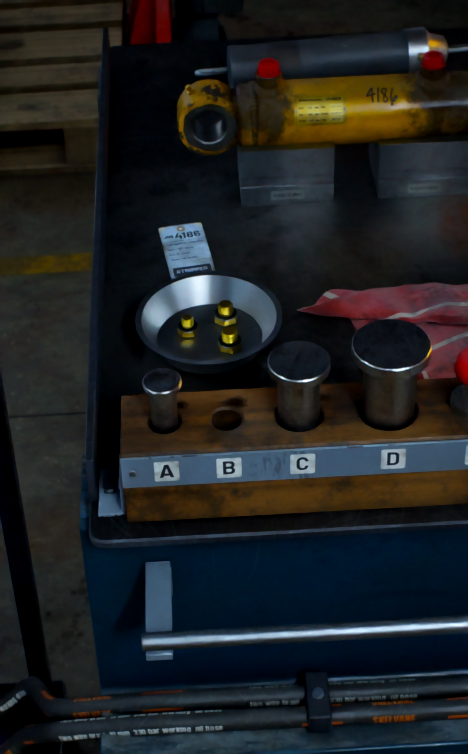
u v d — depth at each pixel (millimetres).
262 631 1268
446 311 1492
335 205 1669
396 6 4232
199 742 1426
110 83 1891
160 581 1336
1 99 3624
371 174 1714
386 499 1302
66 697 2275
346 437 1262
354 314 1504
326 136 1633
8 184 3607
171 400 1258
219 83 1637
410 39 1834
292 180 1661
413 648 1451
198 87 1630
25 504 2783
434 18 4170
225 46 1958
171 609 1312
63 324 3186
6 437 1897
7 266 3351
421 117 1620
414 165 1649
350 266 1582
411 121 1622
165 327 1493
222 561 1360
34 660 2185
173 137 1791
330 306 1502
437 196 1675
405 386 1243
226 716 1421
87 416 1342
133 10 3882
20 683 1611
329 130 1626
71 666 2492
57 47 3813
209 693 1442
